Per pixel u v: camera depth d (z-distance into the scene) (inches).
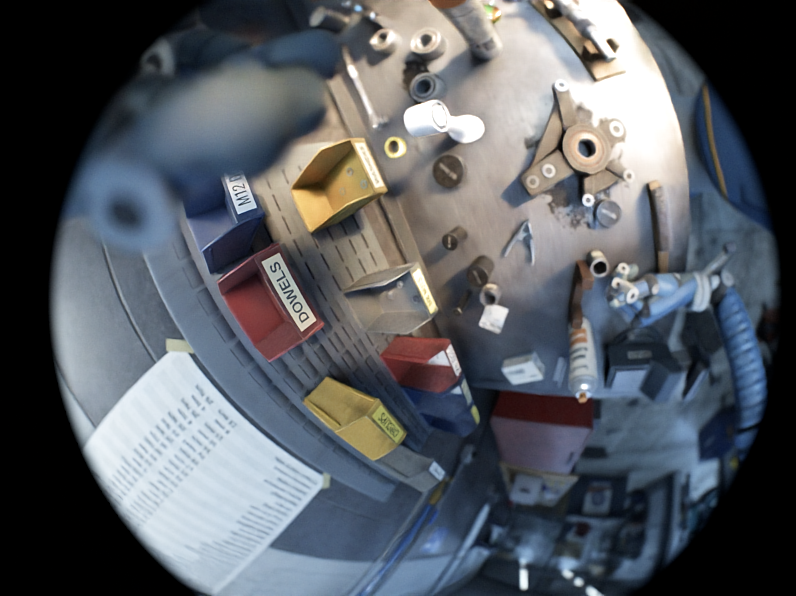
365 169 10.80
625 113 6.08
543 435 29.67
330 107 15.47
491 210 17.25
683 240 7.42
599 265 13.37
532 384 25.90
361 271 18.27
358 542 13.27
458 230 18.86
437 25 7.98
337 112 16.23
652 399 10.35
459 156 15.80
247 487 7.97
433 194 19.35
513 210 16.14
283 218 12.66
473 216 18.53
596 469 78.63
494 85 10.37
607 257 13.08
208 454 6.76
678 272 8.73
